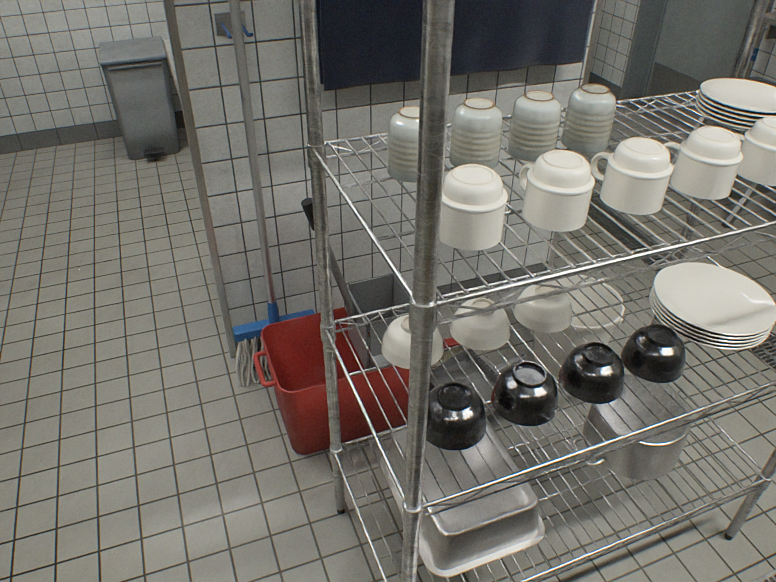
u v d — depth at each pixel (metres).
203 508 1.574
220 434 1.767
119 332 2.112
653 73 3.798
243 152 1.642
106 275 2.375
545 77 1.851
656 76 3.780
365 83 1.571
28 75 3.081
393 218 1.942
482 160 0.901
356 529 1.534
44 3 2.932
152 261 2.454
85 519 1.540
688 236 1.443
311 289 1.982
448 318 0.685
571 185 0.750
